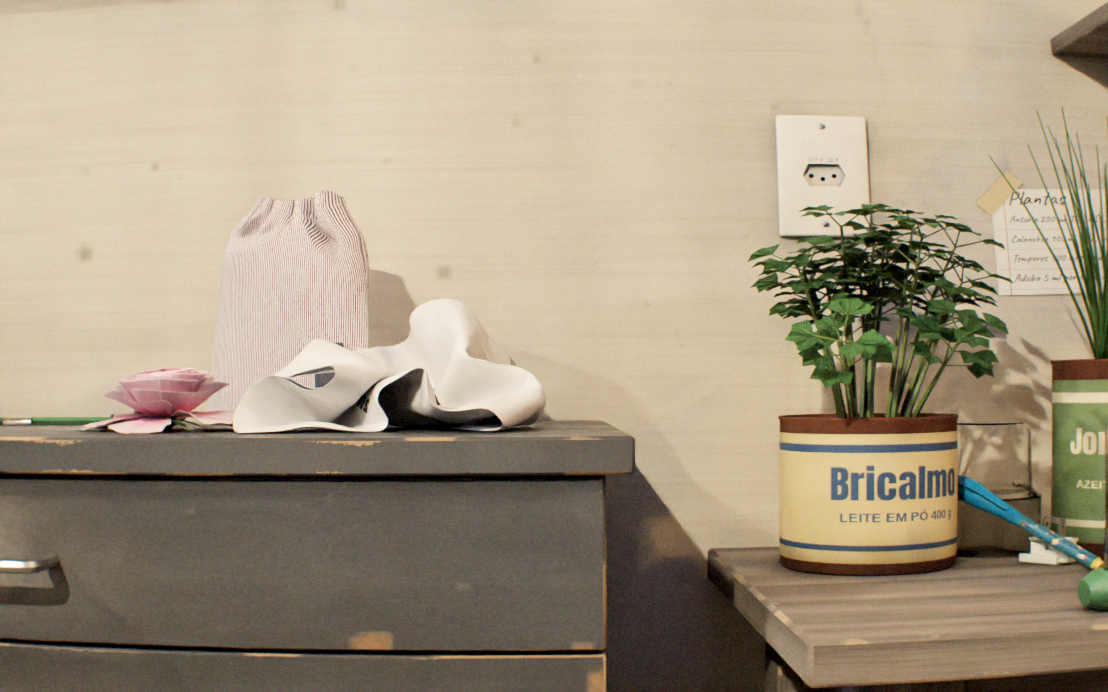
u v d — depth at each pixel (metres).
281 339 0.959
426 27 1.088
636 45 1.091
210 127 1.083
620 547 1.083
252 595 0.753
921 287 0.931
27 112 1.080
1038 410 1.092
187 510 0.754
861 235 0.937
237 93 1.084
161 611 0.752
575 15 1.091
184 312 1.079
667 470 1.085
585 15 1.091
